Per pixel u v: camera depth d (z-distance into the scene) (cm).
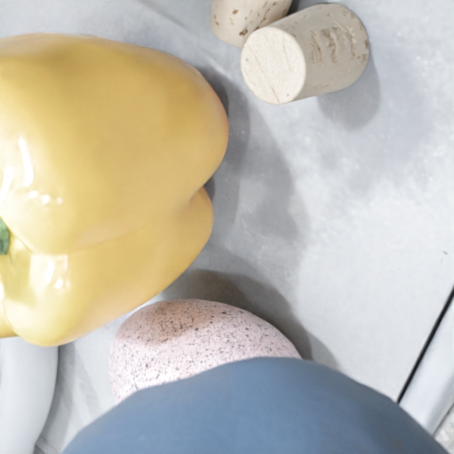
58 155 15.8
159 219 18.9
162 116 18.2
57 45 18.0
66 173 15.9
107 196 16.7
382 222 20.5
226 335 21.2
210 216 22.1
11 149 15.9
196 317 22.0
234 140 22.6
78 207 16.2
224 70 21.9
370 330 22.2
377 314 21.8
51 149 15.8
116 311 19.3
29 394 32.4
